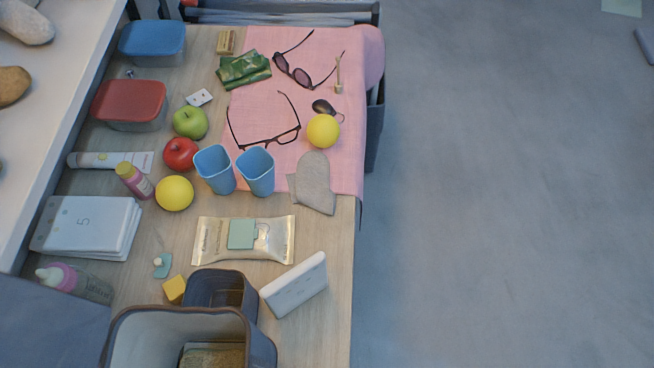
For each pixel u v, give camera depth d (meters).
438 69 2.045
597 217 1.656
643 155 1.787
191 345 0.702
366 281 1.554
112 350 0.491
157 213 0.826
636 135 1.836
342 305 0.733
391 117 1.912
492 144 1.830
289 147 0.892
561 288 1.526
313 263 0.597
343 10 1.290
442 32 2.166
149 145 0.904
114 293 0.752
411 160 1.800
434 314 1.492
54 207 0.784
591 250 1.592
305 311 0.730
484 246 1.609
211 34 1.063
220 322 0.579
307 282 0.644
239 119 0.931
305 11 1.303
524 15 2.212
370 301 1.519
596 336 1.445
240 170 0.781
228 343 0.702
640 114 1.889
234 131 0.915
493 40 2.130
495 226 1.647
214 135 0.913
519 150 1.812
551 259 1.578
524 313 1.487
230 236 0.761
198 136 0.879
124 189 0.854
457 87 1.988
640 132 1.843
